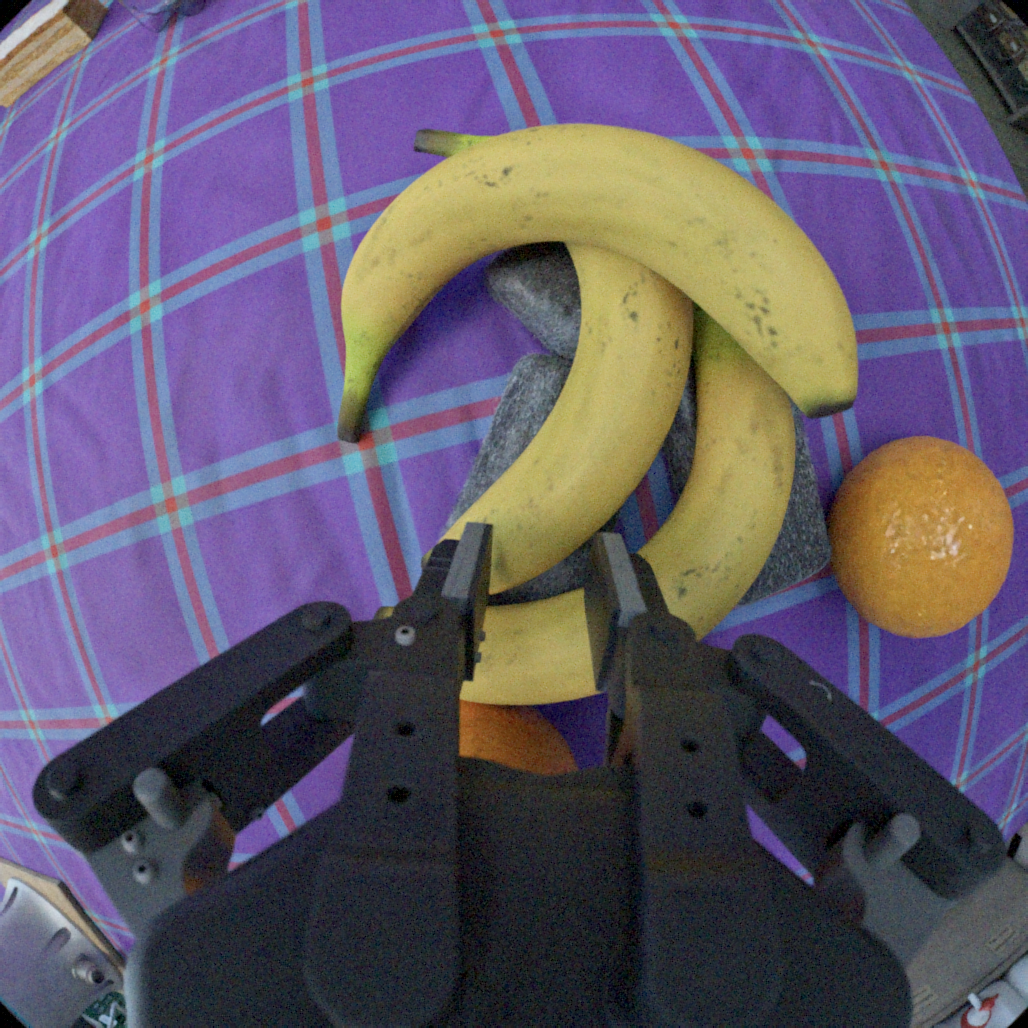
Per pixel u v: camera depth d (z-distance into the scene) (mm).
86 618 180
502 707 145
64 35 119
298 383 173
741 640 76
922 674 188
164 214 164
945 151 162
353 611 181
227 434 174
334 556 179
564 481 121
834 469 178
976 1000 255
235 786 55
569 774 53
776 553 155
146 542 177
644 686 65
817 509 155
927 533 114
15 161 152
